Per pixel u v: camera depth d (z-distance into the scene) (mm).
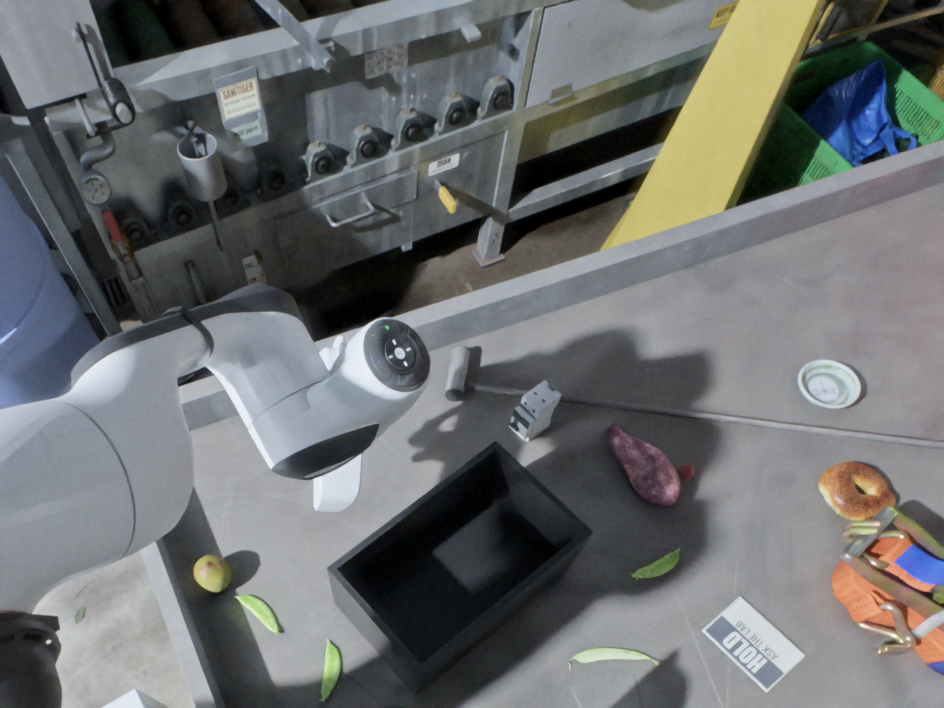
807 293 1096
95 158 1277
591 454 1005
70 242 1448
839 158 1745
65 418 358
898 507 957
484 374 1062
